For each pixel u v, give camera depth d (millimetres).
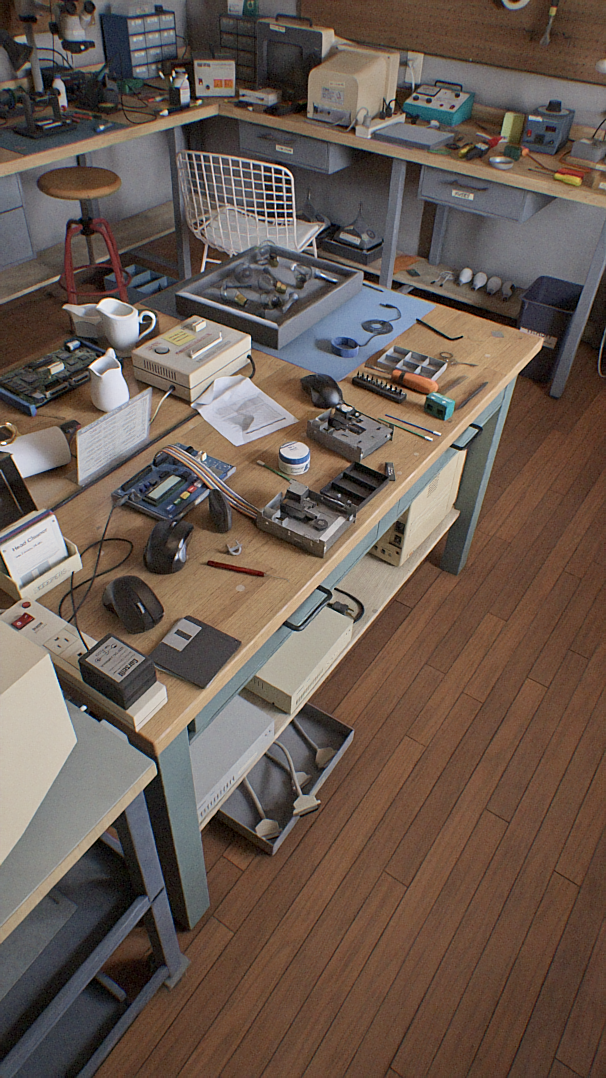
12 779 678
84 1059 1153
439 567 2209
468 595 2130
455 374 1563
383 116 2847
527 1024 1347
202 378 1425
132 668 870
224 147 3851
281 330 1575
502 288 3251
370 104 2860
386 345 1642
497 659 1963
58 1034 1176
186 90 3020
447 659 1955
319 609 1167
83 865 1070
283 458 1268
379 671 1916
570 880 1543
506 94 2954
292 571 1111
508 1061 1303
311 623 1619
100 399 1362
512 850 1583
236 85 3307
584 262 3144
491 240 3320
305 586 1091
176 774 1054
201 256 3810
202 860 1312
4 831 689
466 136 2865
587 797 1682
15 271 3207
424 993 1375
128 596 1010
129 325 1492
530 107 2931
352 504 1175
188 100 3051
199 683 948
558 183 2488
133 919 1011
